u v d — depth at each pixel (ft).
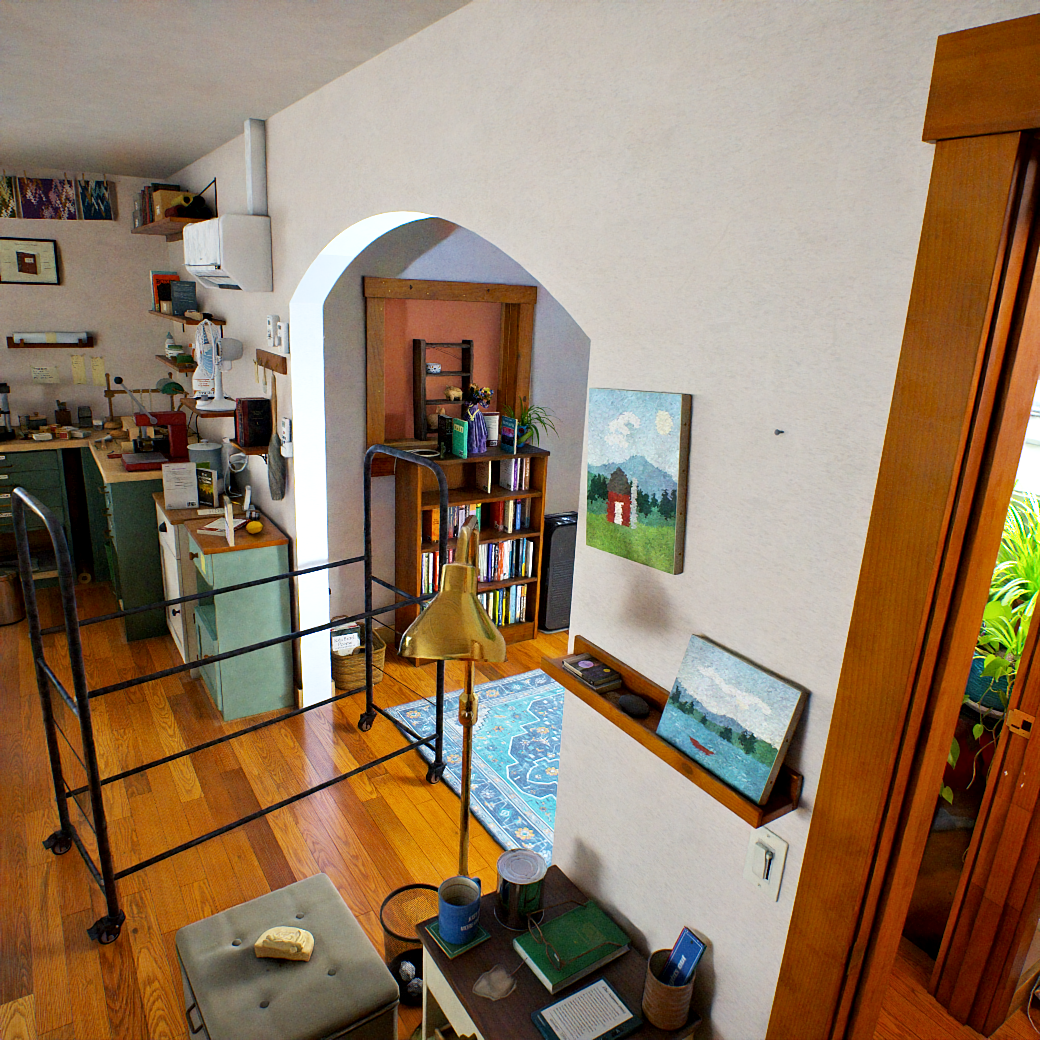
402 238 11.681
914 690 3.148
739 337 3.707
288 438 10.077
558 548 13.712
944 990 6.800
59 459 14.437
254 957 5.457
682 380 4.061
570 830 5.500
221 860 8.190
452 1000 4.710
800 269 3.373
